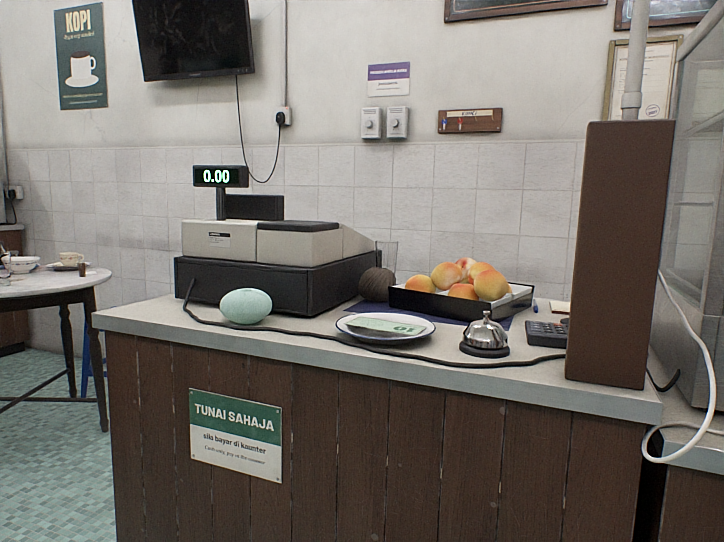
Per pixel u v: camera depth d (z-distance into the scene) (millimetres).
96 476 1921
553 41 1950
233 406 889
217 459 921
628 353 645
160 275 2896
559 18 1931
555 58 1955
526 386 670
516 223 2090
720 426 657
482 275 971
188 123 2680
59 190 3126
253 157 2544
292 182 2476
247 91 2512
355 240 1174
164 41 2529
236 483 915
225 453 911
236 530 930
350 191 2362
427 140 2193
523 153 2042
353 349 790
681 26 1785
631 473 649
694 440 537
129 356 978
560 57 1948
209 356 899
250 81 2498
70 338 2539
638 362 642
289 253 984
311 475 847
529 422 692
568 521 689
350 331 832
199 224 1060
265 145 2514
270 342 822
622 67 1867
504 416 705
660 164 603
